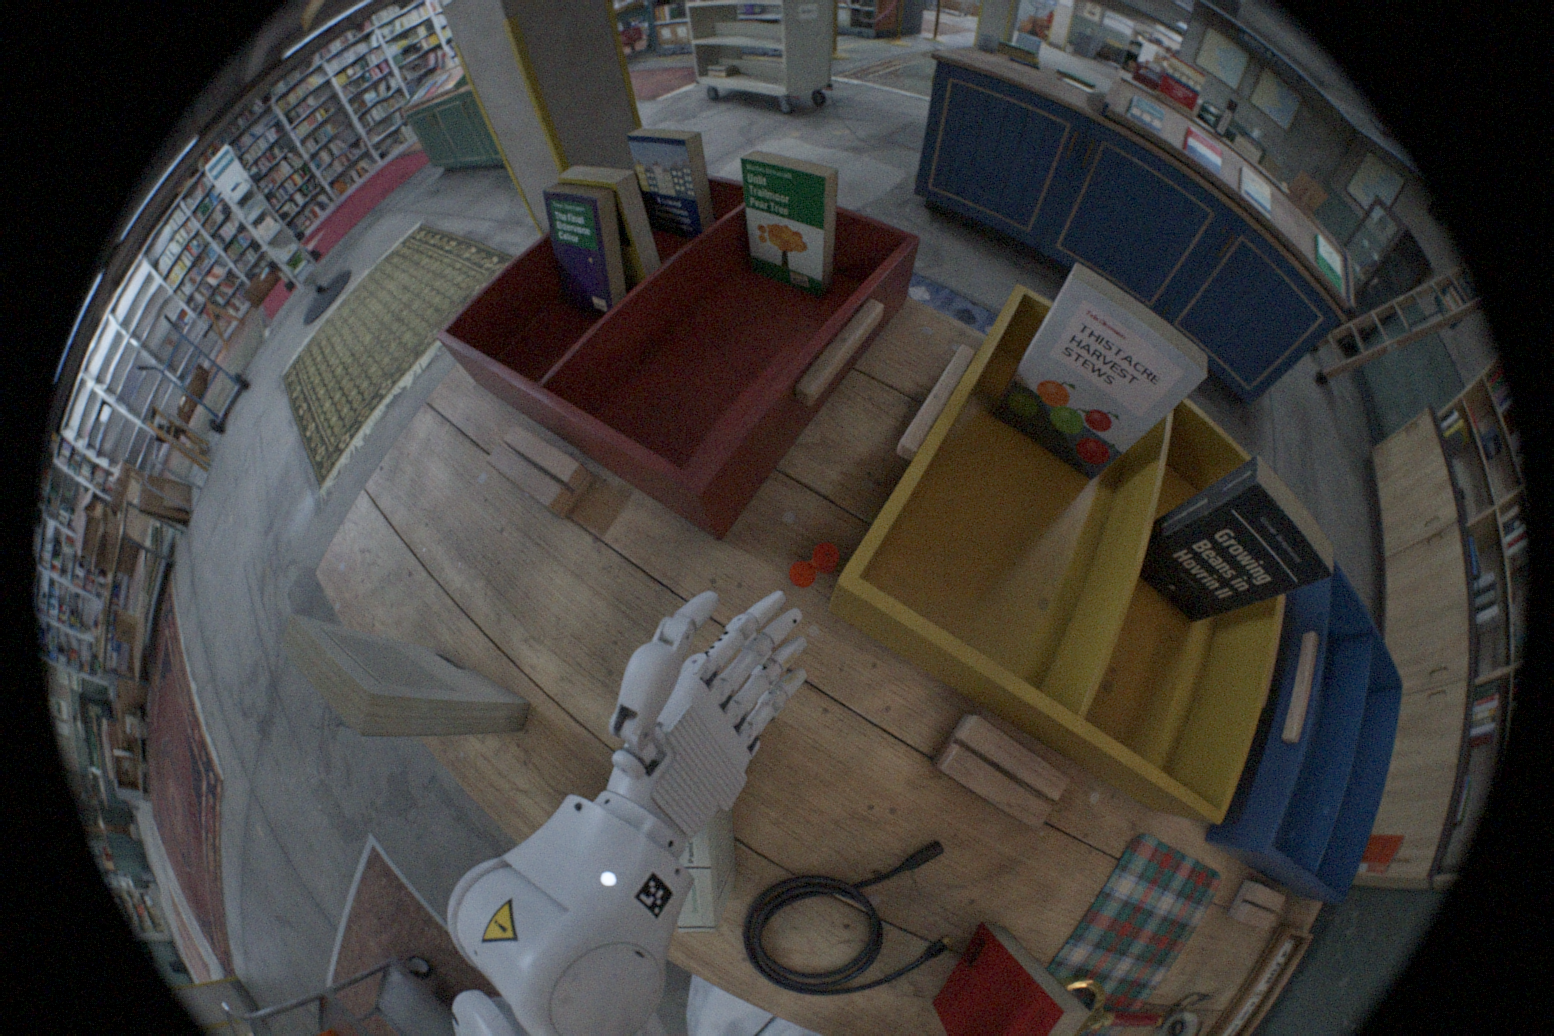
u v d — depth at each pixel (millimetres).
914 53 2837
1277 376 1048
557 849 173
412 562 461
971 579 424
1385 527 1022
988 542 434
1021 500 445
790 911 351
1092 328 300
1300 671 295
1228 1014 196
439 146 1952
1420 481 685
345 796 1038
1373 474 1171
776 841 372
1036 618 411
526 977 106
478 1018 101
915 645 347
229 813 928
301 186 2110
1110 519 427
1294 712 279
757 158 376
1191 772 320
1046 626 408
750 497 455
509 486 482
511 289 478
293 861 918
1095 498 444
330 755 1080
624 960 136
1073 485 449
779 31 1561
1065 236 1347
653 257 502
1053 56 3810
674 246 576
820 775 389
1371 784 223
